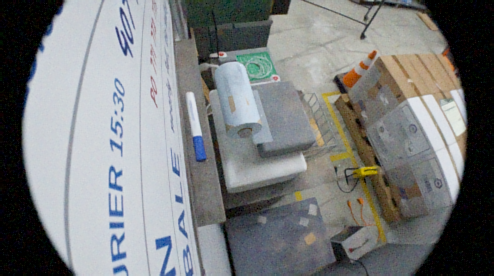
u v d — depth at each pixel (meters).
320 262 1.012
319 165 0.860
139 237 0.109
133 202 0.113
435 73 1.371
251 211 1.506
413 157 1.245
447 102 1.249
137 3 0.184
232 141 0.681
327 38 2.402
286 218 1.105
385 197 1.488
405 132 1.285
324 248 1.044
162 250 0.139
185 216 0.238
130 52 0.151
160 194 0.165
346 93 1.979
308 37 2.382
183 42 0.434
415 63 1.391
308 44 2.326
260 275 0.970
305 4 2.699
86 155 0.077
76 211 0.064
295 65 2.164
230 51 1.366
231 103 0.523
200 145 0.317
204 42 0.949
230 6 0.667
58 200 0.056
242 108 0.511
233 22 0.732
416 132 1.195
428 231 1.467
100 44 0.103
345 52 2.317
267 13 0.726
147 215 0.128
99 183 0.083
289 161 0.662
